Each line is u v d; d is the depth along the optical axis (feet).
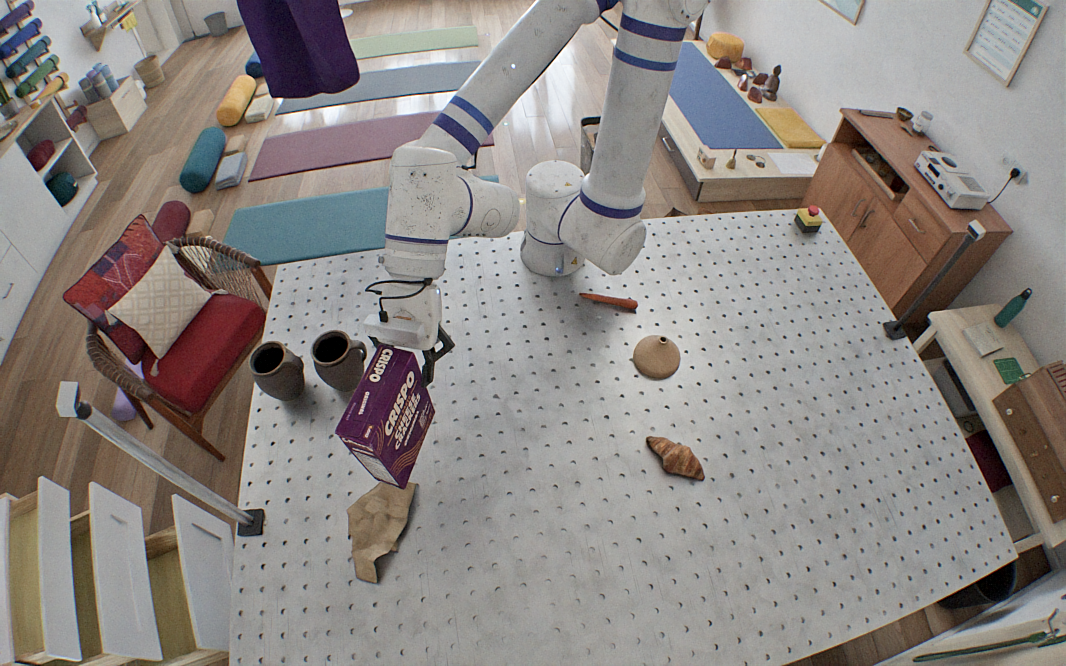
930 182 6.503
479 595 3.096
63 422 6.873
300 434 3.735
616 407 3.909
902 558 3.165
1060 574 4.985
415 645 2.898
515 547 3.285
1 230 7.458
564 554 3.259
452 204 2.412
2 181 7.378
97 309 5.155
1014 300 5.878
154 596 4.998
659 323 4.390
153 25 15.740
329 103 12.511
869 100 8.814
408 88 12.846
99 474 6.395
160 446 6.743
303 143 11.350
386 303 2.508
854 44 8.782
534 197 4.082
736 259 4.873
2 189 7.401
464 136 2.795
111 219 10.005
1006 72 5.470
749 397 3.961
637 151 3.324
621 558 3.242
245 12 5.259
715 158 9.425
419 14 16.525
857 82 9.023
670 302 4.531
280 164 10.855
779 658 2.820
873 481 3.512
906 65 7.565
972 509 3.320
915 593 2.987
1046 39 4.564
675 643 2.913
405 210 2.298
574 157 10.853
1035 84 5.031
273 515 3.353
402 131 11.506
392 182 2.312
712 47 12.735
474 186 2.565
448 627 2.972
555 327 4.354
